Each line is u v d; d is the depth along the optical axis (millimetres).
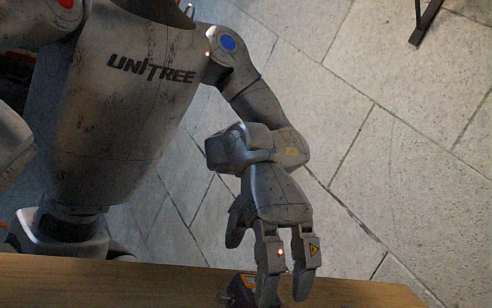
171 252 1801
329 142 1266
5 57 2766
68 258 625
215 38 797
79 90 669
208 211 1656
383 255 1076
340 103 1260
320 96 1323
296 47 1439
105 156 736
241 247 1479
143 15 684
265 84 831
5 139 356
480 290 903
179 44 725
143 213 2040
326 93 1307
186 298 652
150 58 695
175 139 1933
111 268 642
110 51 661
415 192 1042
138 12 680
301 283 637
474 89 981
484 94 964
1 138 354
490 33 978
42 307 543
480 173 944
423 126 1056
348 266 1145
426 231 1007
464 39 1019
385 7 1200
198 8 1976
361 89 1212
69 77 665
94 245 839
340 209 1195
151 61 697
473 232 931
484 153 943
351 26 1279
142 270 664
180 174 1851
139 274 655
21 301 538
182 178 1834
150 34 690
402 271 1033
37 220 809
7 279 557
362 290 865
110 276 628
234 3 1760
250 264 1431
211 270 729
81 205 775
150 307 610
